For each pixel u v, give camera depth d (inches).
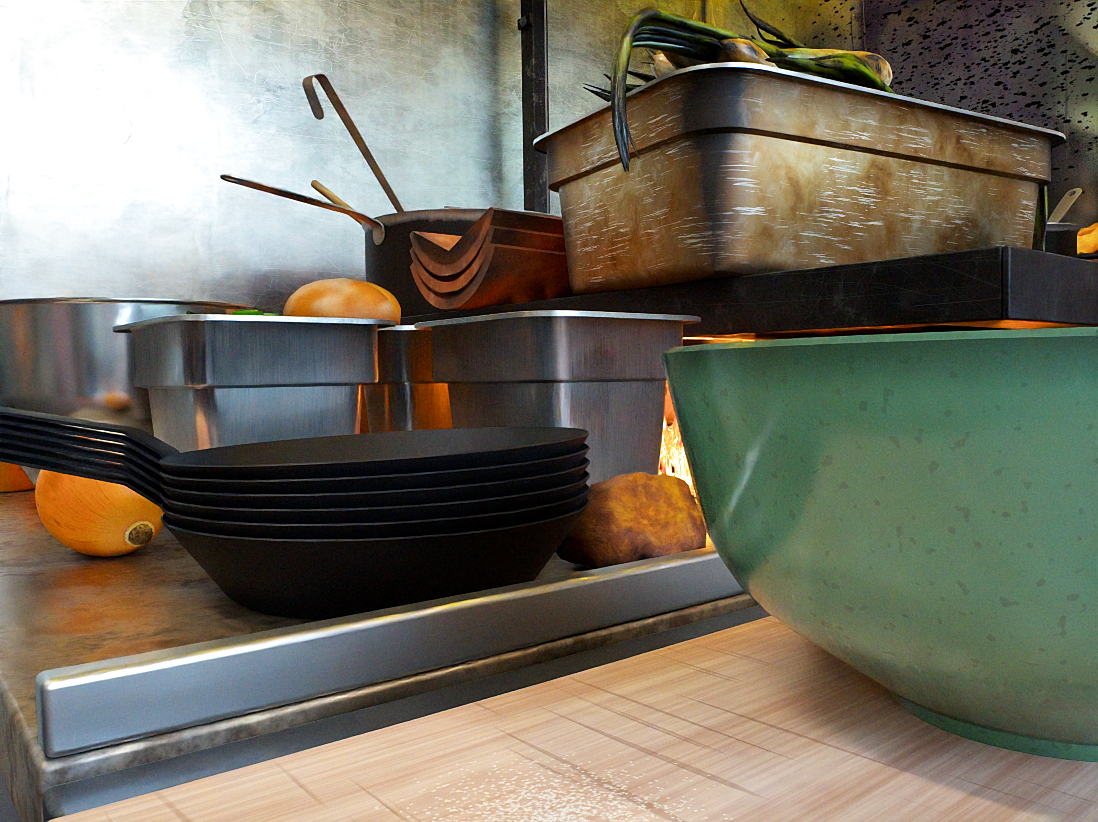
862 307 24.30
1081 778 7.60
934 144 30.30
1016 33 64.83
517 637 14.14
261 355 22.68
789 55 30.09
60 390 27.10
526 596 14.23
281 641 11.76
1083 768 7.79
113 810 7.31
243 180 44.93
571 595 14.81
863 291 24.26
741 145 26.65
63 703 10.12
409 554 14.98
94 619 16.24
